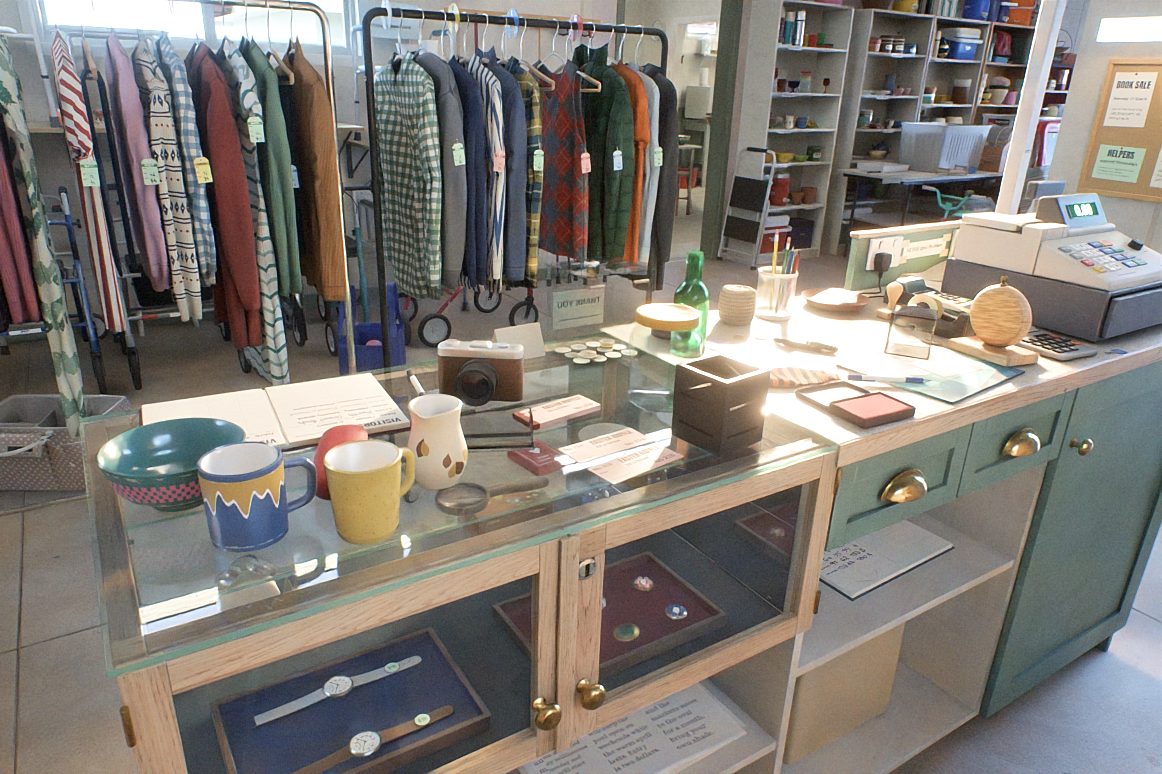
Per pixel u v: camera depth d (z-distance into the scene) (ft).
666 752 4.105
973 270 5.694
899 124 22.710
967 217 5.691
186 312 6.914
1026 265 5.395
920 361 4.627
